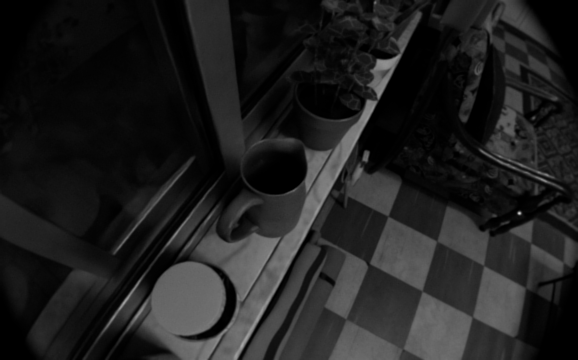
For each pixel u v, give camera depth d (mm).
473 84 932
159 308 221
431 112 1110
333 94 406
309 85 419
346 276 1304
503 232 1353
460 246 1409
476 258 1380
